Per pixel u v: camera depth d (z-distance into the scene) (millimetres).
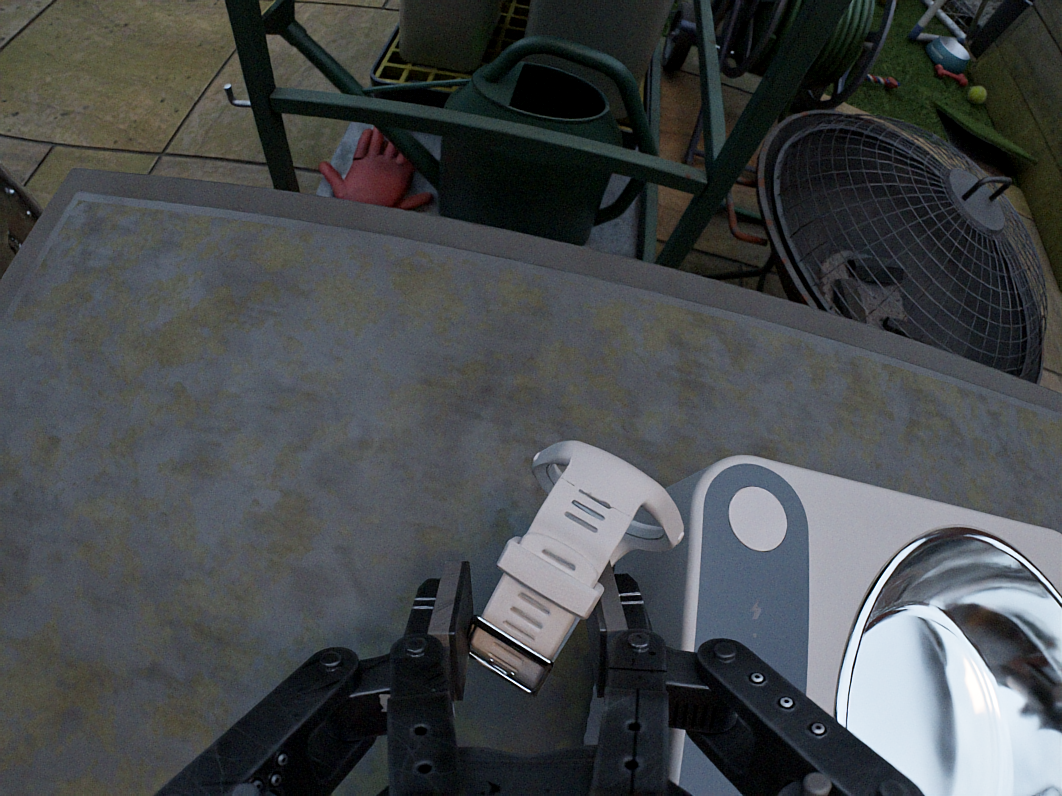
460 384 272
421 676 111
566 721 223
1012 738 199
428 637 124
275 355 262
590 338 293
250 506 234
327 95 516
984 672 216
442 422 264
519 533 251
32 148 916
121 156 940
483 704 221
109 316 253
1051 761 187
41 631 193
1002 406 334
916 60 1666
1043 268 1331
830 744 85
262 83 489
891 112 1473
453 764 82
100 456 227
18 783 172
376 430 257
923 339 771
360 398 261
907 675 211
